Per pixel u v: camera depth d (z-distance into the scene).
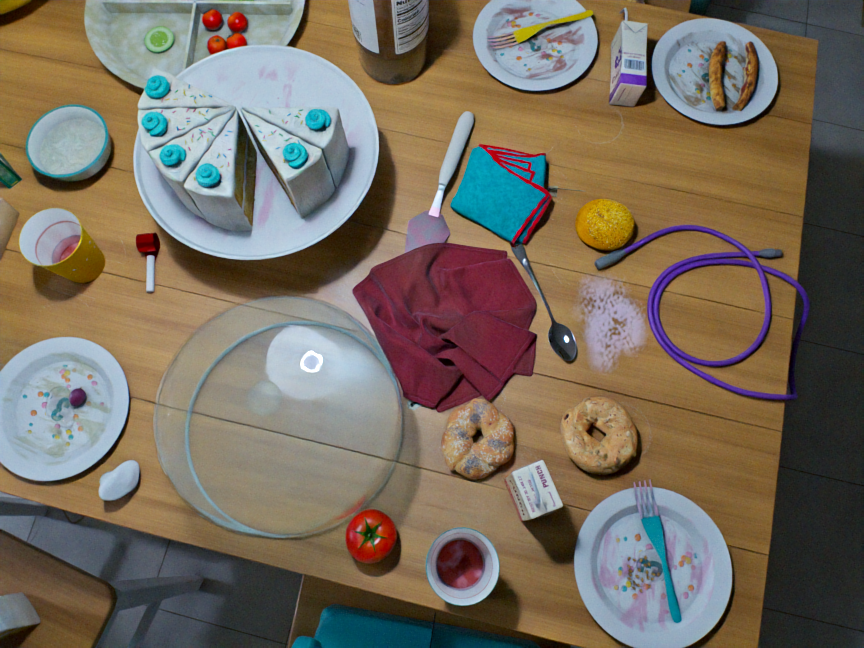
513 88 1.055
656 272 0.966
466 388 0.918
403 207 0.998
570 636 0.832
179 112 0.818
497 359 0.918
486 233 0.985
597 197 1.001
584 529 0.853
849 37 1.971
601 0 1.101
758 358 0.930
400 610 1.115
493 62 1.054
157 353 0.937
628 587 0.846
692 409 0.910
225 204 0.809
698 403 0.913
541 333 0.941
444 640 1.010
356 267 0.971
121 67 1.050
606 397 0.915
